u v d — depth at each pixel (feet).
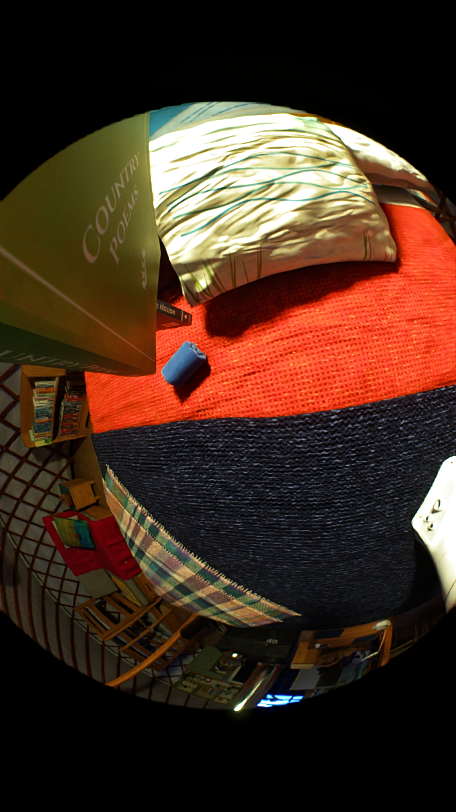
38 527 4.983
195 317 1.389
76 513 5.307
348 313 0.960
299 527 1.158
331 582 1.036
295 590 1.177
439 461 0.697
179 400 1.510
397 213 0.531
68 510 5.466
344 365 1.011
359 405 0.955
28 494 4.821
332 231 0.645
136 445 1.721
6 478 3.741
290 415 1.145
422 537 0.592
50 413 4.271
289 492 1.179
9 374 3.056
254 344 1.225
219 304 1.300
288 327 1.124
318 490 1.097
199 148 0.321
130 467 1.826
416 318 0.760
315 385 1.092
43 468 5.471
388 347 0.887
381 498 0.907
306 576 1.135
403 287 0.759
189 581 1.671
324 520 1.081
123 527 2.057
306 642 2.897
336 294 0.968
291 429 1.137
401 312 0.809
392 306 0.831
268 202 0.579
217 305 1.307
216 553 1.482
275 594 1.263
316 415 1.069
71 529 4.382
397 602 0.636
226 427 1.313
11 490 3.940
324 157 0.264
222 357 1.325
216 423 1.342
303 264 0.853
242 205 0.604
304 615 1.129
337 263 0.928
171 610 5.719
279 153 0.317
